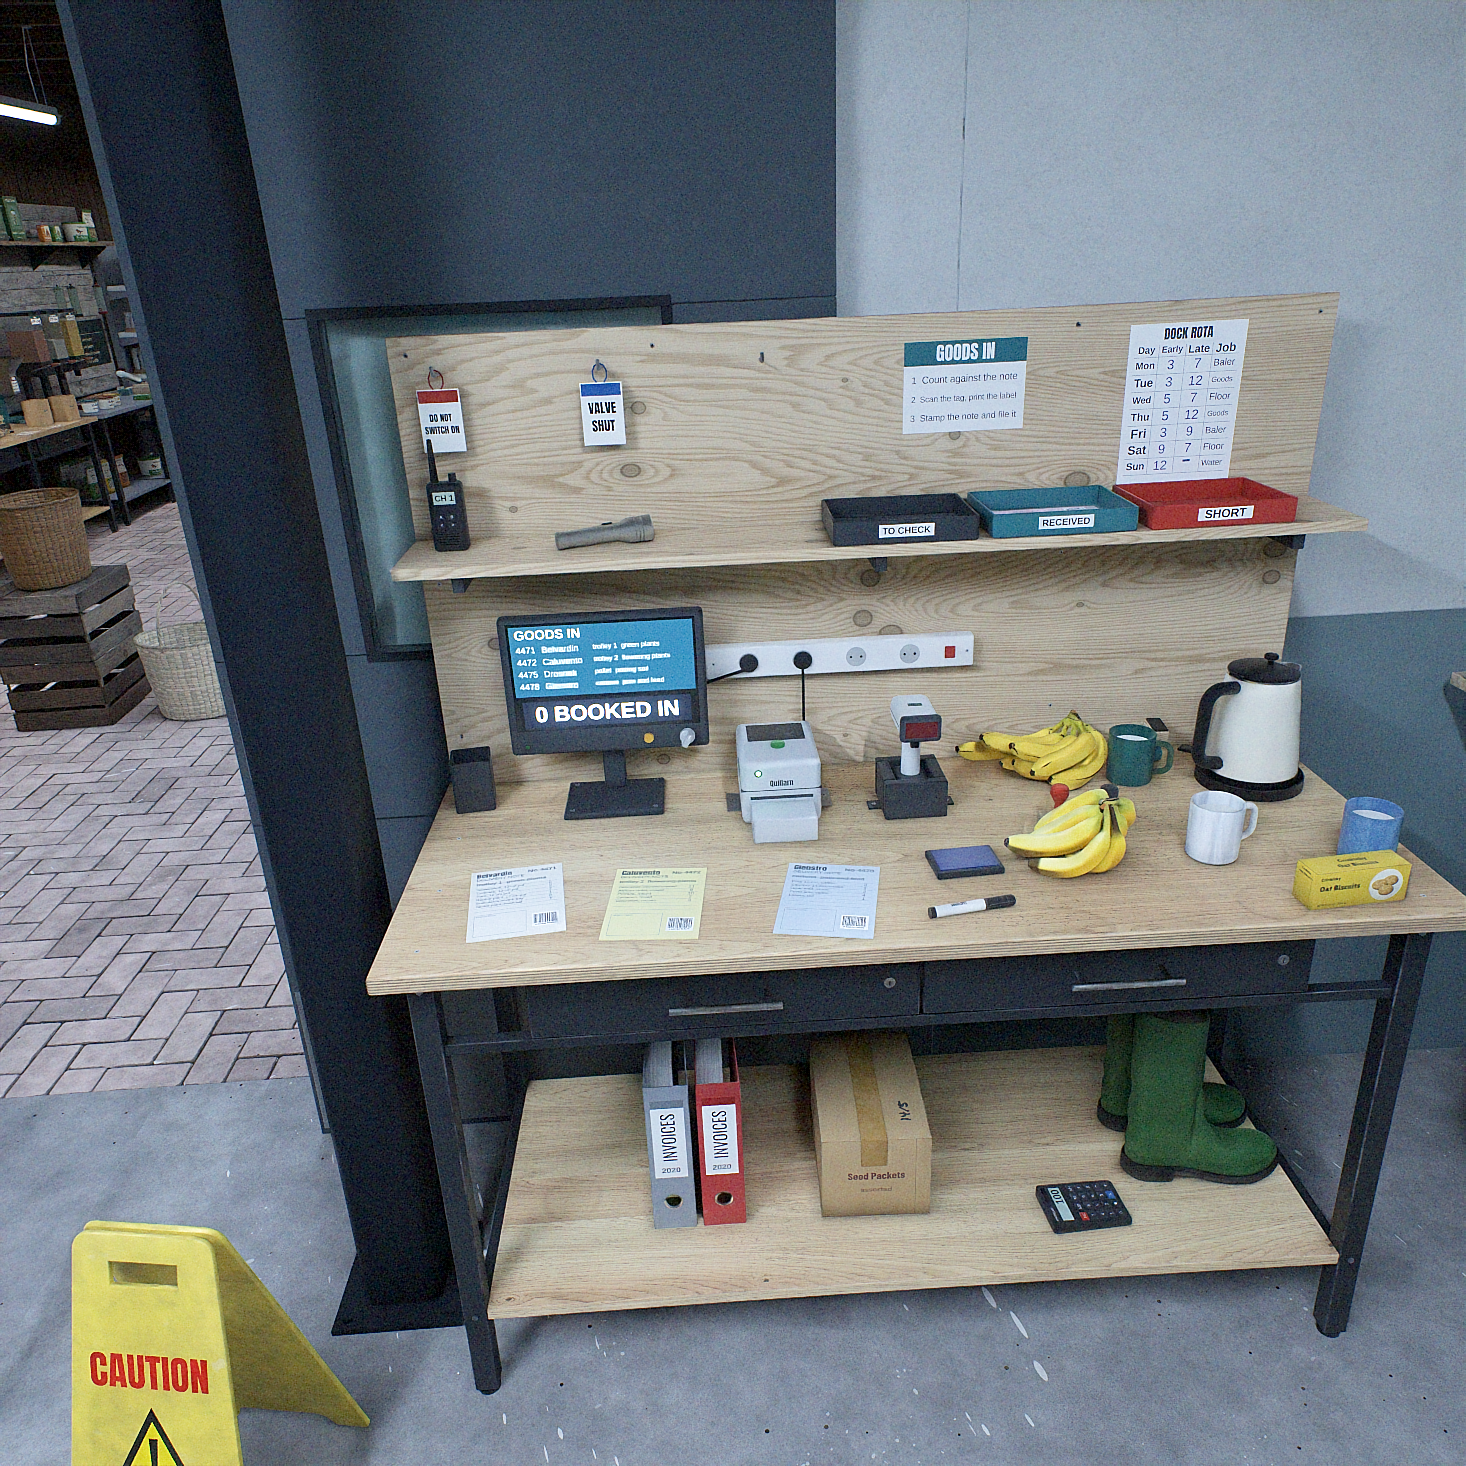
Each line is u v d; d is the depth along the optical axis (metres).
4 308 8.677
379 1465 1.928
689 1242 2.069
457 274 1.944
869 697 2.201
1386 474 2.226
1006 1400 1.987
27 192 9.132
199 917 3.558
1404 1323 2.100
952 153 1.973
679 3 1.809
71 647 4.924
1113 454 2.042
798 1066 2.495
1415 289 2.097
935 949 1.669
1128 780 2.097
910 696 2.015
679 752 2.227
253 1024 3.046
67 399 8.258
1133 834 1.943
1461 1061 2.733
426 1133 2.167
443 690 2.154
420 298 1.956
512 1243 2.084
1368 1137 1.898
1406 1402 1.963
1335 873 1.688
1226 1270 2.214
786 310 1.991
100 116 1.423
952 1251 2.029
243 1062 2.904
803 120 1.880
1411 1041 2.767
